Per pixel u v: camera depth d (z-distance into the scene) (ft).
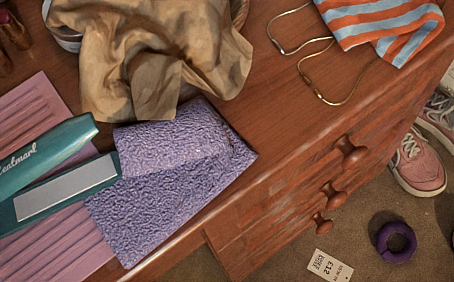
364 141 2.732
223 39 1.886
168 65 1.805
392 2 2.055
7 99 1.999
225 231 2.296
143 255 1.742
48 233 1.797
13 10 2.163
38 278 1.745
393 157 4.264
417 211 4.225
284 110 1.955
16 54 2.084
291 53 2.037
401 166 4.220
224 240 2.423
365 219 4.214
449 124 4.208
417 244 4.081
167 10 1.991
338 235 4.174
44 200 1.785
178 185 1.804
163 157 1.800
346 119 1.948
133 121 1.912
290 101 1.968
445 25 2.070
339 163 2.749
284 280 4.058
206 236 2.312
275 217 2.845
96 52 1.778
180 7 1.984
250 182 1.856
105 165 1.829
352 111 1.948
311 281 4.048
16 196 1.816
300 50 2.049
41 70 2.043
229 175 1.833
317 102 1.963
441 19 2.002
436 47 2.036
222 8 1.889
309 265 4.091
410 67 2.007
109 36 1.834
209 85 1.990
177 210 1.769
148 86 1.860
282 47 2.056
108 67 1.799
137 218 1.767
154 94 1.827
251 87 1.995
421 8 1.991
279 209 2.684
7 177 1.627
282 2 2.135
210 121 1.859
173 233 1.796
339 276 4.053
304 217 3.415
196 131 1.831
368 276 4.049
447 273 4.038
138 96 1.858
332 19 2.024
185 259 4.142
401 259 4.026
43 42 2.101
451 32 2.057
